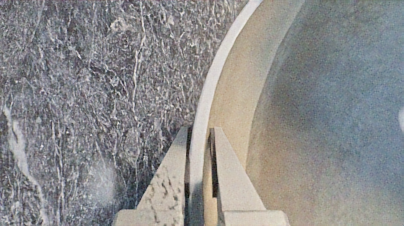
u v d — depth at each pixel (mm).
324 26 170
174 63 190
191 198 94
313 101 196
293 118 193
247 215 67
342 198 197
